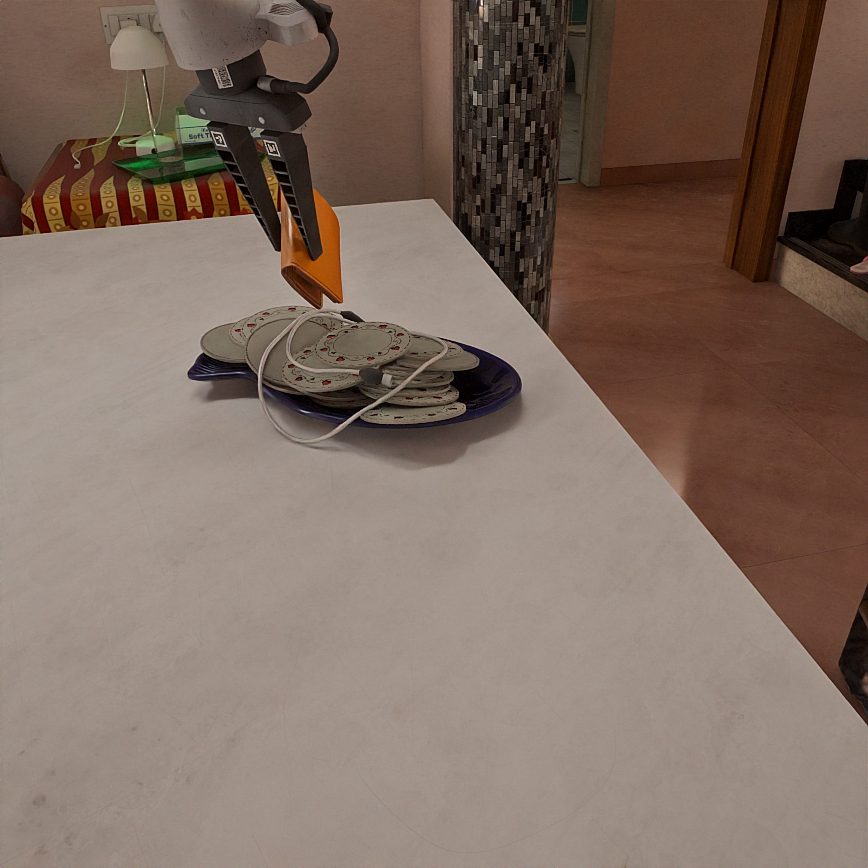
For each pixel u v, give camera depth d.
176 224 1.361
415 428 0.809
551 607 0.599
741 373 2.398
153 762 0.492
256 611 0.599
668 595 0.607
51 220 1.723
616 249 3.288
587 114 3.922
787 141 2.710
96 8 2.065
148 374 0.913
